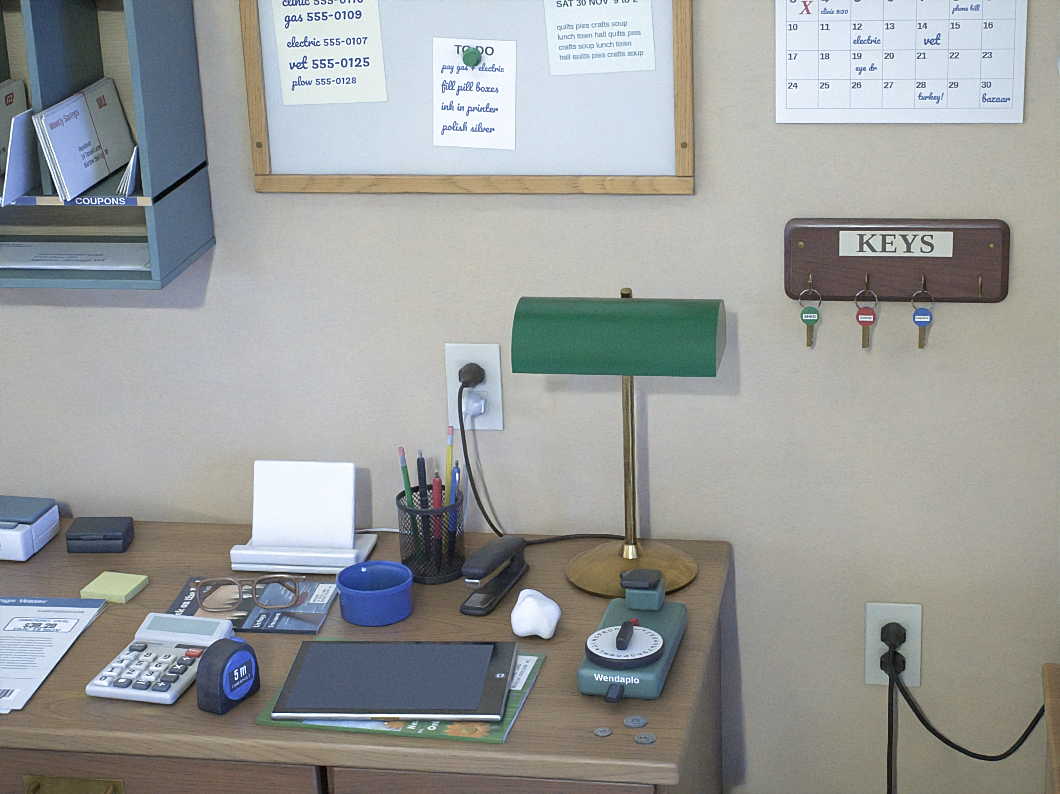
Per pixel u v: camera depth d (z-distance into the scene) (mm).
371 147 2573
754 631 2703
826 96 2455
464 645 2363
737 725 2752
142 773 2254
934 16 2403
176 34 2503
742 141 2496
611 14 2465
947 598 2640
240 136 2607
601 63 2486
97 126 2521
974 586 2628
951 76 2422
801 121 2470
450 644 2368
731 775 2777
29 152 2457
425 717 2218
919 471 2591
